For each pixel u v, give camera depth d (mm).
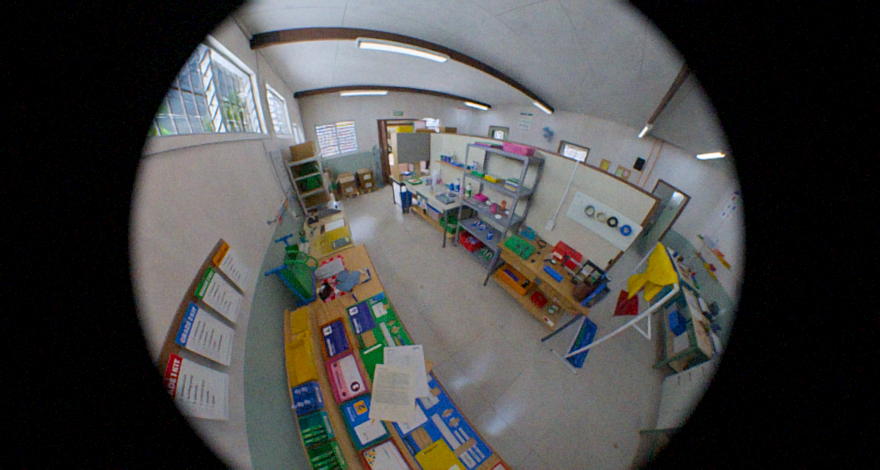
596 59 660
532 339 1407
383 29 828
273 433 185
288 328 636
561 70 1191
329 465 191
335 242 1420
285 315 669
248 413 162
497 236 2061
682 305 928
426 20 744
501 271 1861
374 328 821
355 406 478
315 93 2143
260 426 165
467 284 2019
